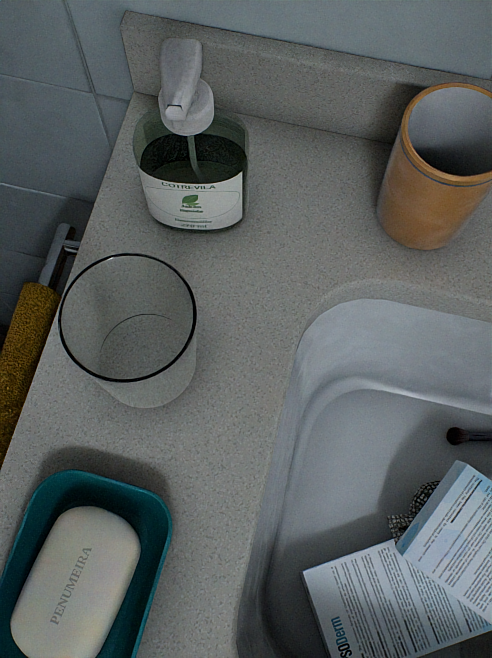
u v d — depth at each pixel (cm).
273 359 47.9
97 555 39.9
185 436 46.1
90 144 67.5
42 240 93.1
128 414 46.6
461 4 42.3
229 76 50.7
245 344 48.3
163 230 51.2
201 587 43.1
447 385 62.6
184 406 46.8
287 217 51.5
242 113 54.3
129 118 54.4
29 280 109.8
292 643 57.5
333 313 53.3
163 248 50.7
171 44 36.9
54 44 54.8
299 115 52.9
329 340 56.8
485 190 43.1
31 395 47.1
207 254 50.5
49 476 43.0
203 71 50.8
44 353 48.1
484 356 56.6
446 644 54.4
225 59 49.1
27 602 39.4
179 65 36.5
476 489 52.6
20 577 42.2
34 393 47.1
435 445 62.9
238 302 49.3
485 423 63.6
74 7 50.4
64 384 47.3
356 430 63.4
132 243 50.8
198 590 43.0
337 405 64.2
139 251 50.6
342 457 62.6
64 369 47.7
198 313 49.0
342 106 50.8
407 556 52.4
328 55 47.8
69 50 55.1
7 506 44.7
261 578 54.7
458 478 52.7
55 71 58.0
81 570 39.7
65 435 46.2
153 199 47.3
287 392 50.8
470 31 44.0
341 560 56.4
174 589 43.0
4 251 100.4
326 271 50.1
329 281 49.8
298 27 47.1
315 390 63.0
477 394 62.8
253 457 45.7
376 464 62.4
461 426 63.5
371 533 60.4
